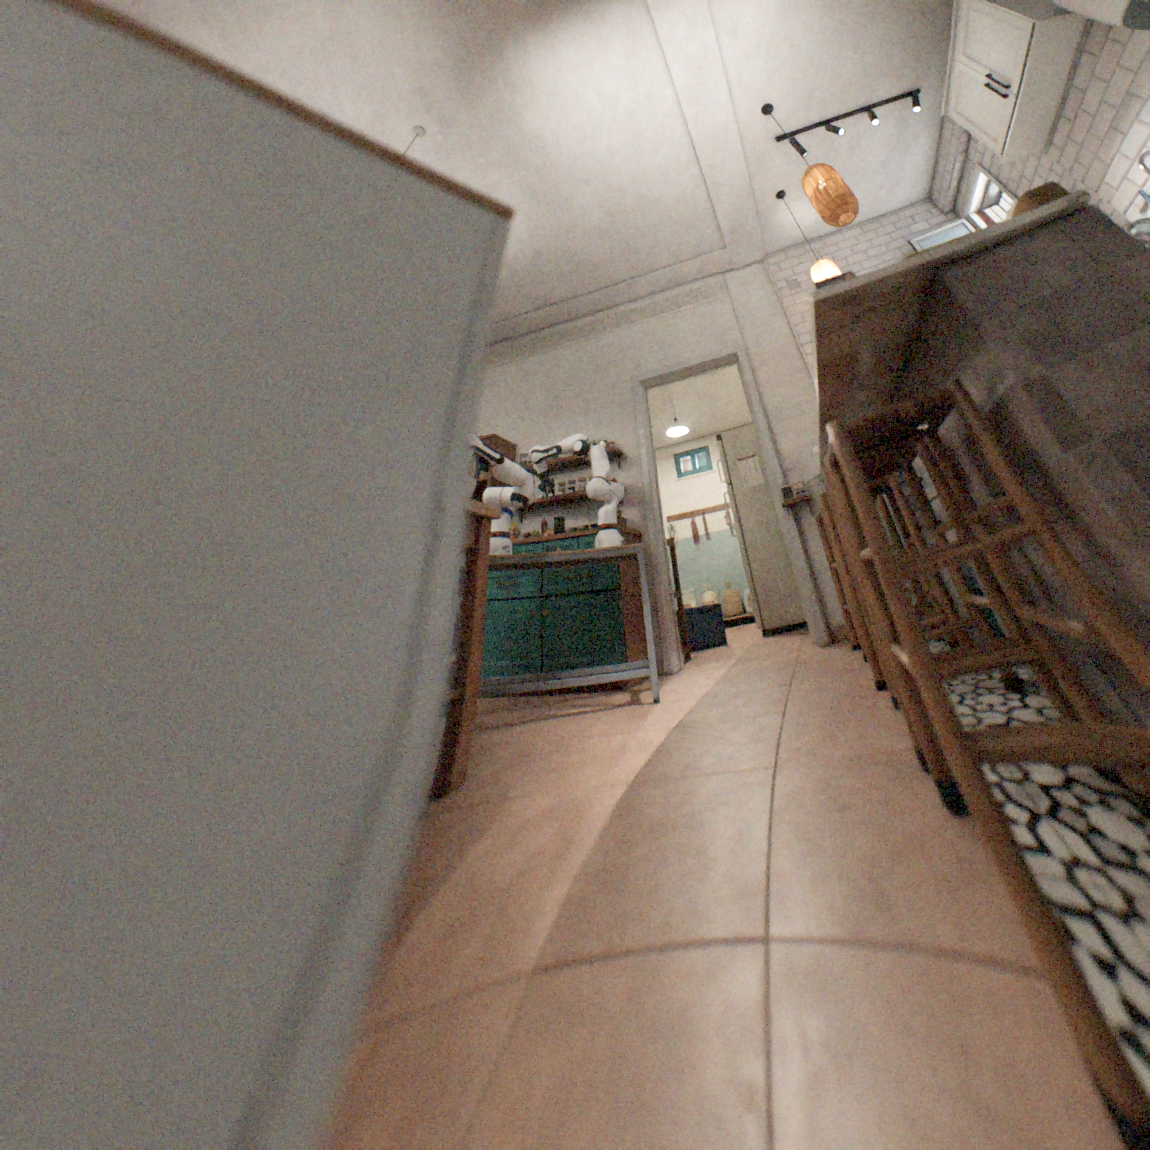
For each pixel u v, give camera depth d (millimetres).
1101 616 487
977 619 928
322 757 134
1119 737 437
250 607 142
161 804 119
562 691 1743
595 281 3844
